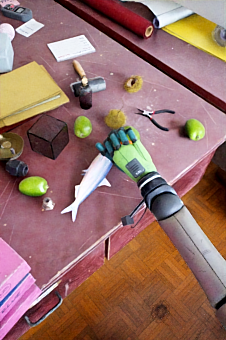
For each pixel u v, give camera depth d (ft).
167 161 2.776
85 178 2.554
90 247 2.314
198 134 2.807
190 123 2.854
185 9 3.855
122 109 3.136
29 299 1.970
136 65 3.539
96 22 3.984
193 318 4.348
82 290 4.536
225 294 1.721
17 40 3.773
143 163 2.287
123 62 3.566
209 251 1.895
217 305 1.756
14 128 2.966
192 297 4.507
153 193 2.241
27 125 2.991
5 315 1.870
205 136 2.951
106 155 2.444
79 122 2.821
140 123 3.032
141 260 4.803
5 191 2.572
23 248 2.299
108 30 3.891
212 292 1.777
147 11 4.078
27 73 3.264
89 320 4.312
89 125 2.831
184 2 3.574
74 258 2.263
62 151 2.820
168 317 4.350
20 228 2.389
